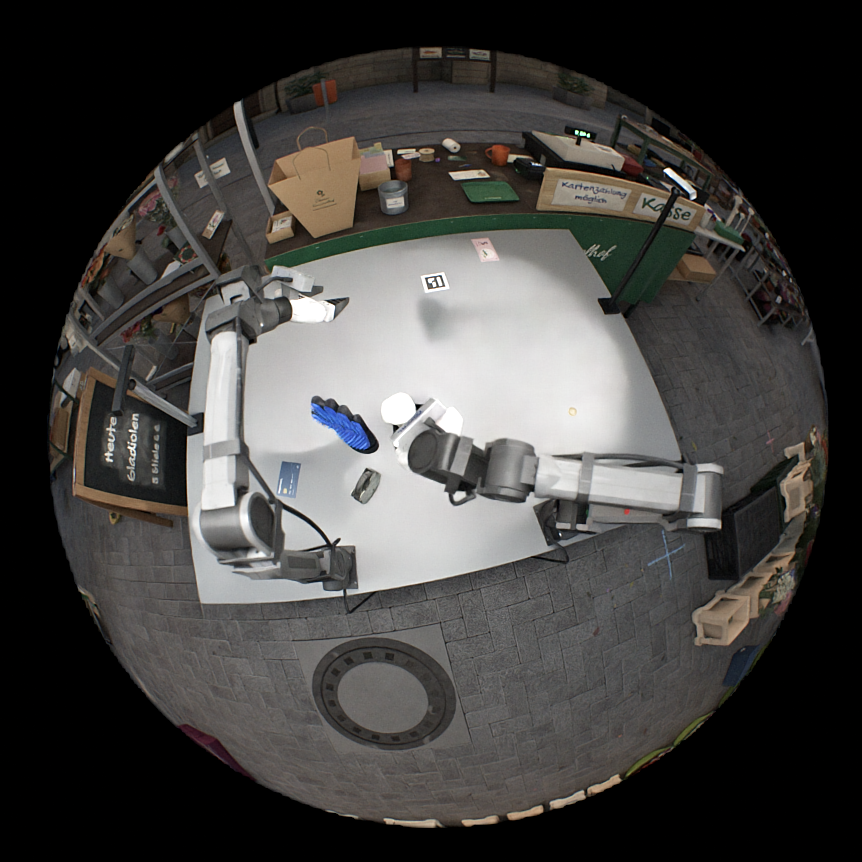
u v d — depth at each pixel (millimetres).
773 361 1905
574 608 1414
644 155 2423
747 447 1650
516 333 860
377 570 683
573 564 1478
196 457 756
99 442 811
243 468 338
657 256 1262
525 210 1011
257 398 805
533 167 1024
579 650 1338
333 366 830
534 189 1067
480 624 1399
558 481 376
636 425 783
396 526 713
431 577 679
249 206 2400
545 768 1078
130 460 987
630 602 1407
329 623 1392
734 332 1959
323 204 822
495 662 1338
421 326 865
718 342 1908
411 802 981
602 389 812
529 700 1261
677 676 1217
